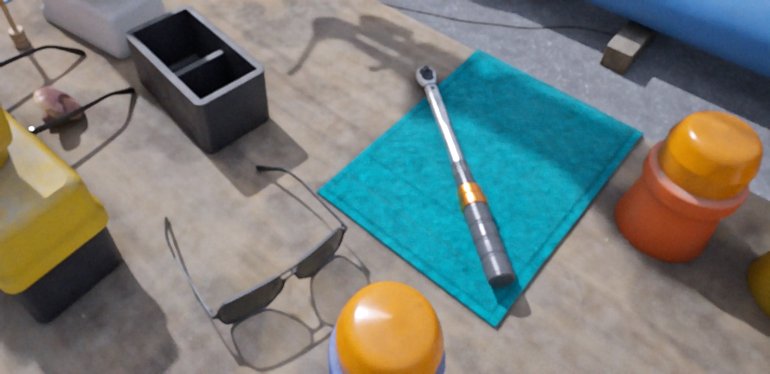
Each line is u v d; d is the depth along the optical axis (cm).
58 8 80.6
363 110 71.2
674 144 50.9
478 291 54.2
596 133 67.8
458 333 51.8
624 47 198.5
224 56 70.4
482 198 58.1
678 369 49.5
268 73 76.1
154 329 52.3
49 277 49.7
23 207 45.7
